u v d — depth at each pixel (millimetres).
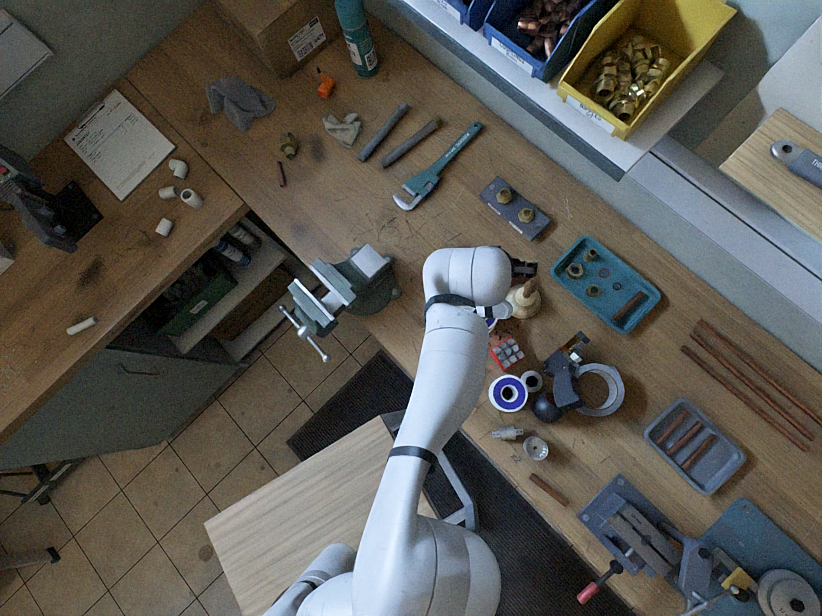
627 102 546
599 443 891
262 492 937
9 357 1106
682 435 870
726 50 548
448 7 605
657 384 897
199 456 1901
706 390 883
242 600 901
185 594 1800
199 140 1153
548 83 595
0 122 1106
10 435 1103
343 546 882
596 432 896
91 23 1093
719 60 564
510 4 584
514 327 956
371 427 932
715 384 883
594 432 896
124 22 1142
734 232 710
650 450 876
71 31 1076
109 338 1106
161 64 1216
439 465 1761
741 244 718
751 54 529
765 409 863
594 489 876
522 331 953
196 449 1909
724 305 909
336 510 910
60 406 1189
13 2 965
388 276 976
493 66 611
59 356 1088
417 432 370
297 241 1062
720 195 685
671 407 868
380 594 299
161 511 1878
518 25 578
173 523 1861
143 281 1097
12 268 1155
